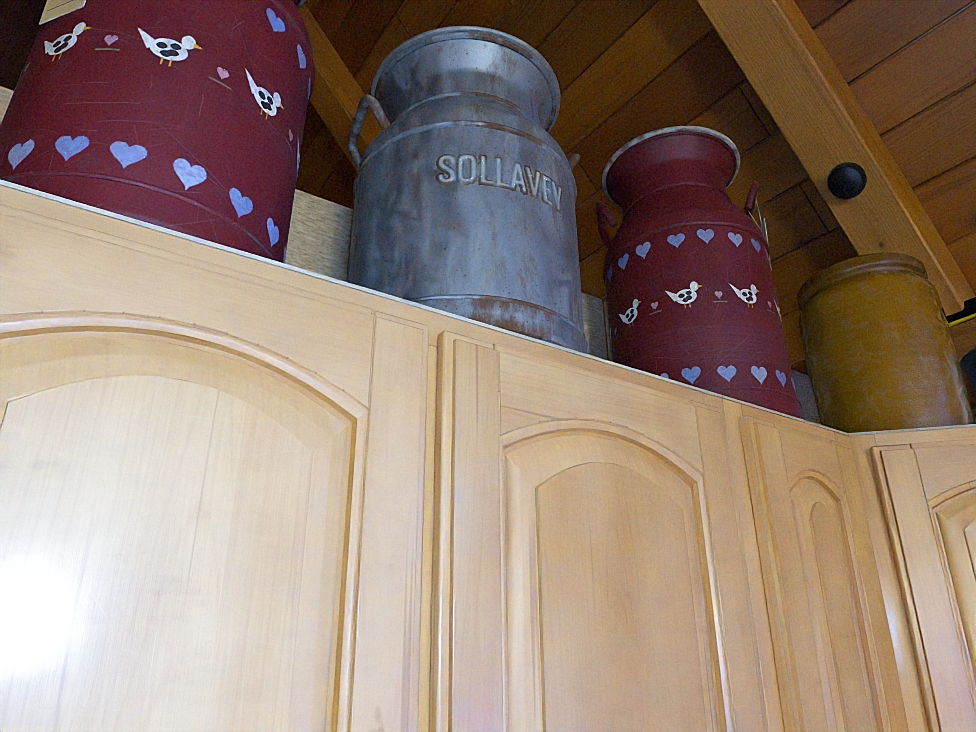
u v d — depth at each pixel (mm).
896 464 960
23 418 395
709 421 784
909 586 899
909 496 939
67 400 413
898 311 1118
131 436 428
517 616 555
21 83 566
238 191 574
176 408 450
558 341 706
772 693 718
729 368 934
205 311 484
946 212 1487
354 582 481
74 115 520
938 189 1477
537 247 736
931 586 888
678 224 1036
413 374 569
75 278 439
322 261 940
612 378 720
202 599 419
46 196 463
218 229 544
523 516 591
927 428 989
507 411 614
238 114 594
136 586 400
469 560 538
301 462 488
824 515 862
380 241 743
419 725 489
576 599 587
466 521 549
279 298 521
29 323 416
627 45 1780
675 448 732
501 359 631
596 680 570
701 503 732
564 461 640
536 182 771
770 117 1638
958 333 1430
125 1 575
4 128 544
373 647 470
